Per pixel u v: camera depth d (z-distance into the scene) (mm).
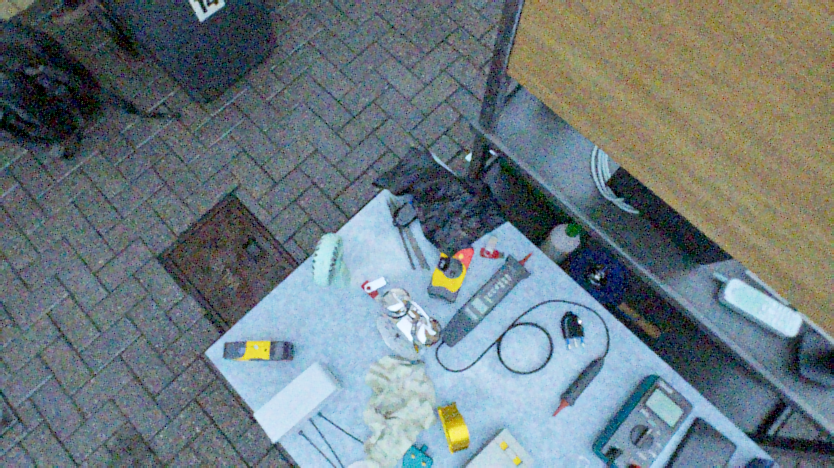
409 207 1014
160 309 1803
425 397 911
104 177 1959
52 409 1710
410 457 880
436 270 968
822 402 857
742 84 517
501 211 1035
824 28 424
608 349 943
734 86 525
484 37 2110
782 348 885
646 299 1264
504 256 1006
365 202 1905
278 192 1925
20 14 2197
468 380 938
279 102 2040
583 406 920
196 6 1629
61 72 1789
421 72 2066
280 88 2059
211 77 1927
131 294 1821
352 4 2176
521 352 951
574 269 1285
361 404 930
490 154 1538
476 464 857
